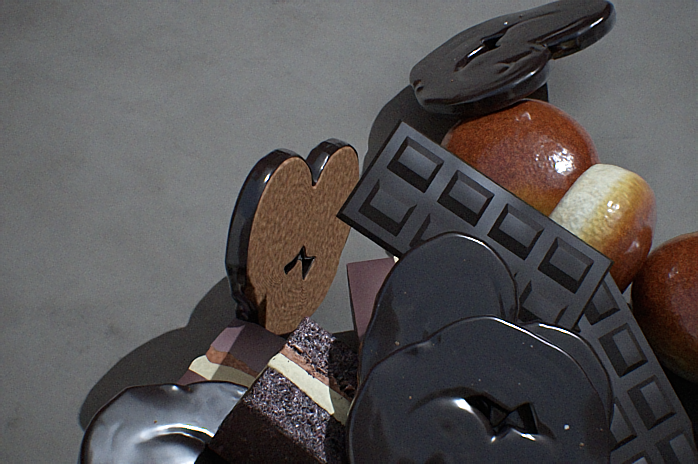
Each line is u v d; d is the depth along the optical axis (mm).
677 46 1297
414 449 964
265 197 1059
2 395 1146
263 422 970
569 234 1030
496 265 997
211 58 1316
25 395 1145
